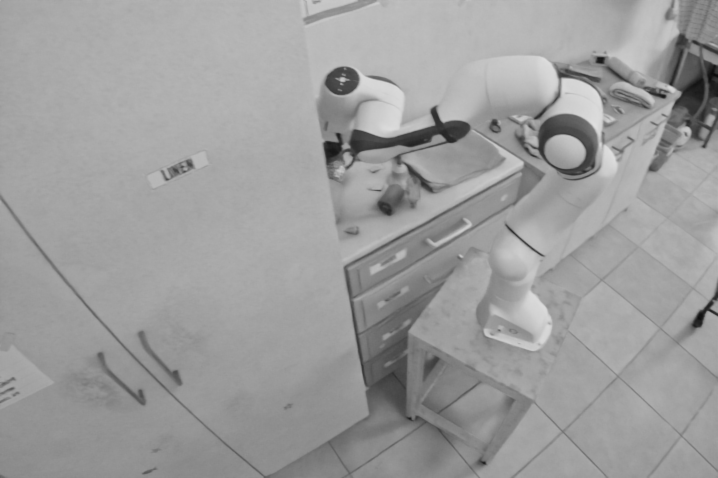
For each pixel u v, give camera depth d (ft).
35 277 1.771
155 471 3.374
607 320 6.313
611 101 5.686
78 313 2.038
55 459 2.536
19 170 1.471
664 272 6.841
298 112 2.148
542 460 4.954
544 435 5.187
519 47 5.626
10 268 1.662
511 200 4.808
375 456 5.221
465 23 4.821
